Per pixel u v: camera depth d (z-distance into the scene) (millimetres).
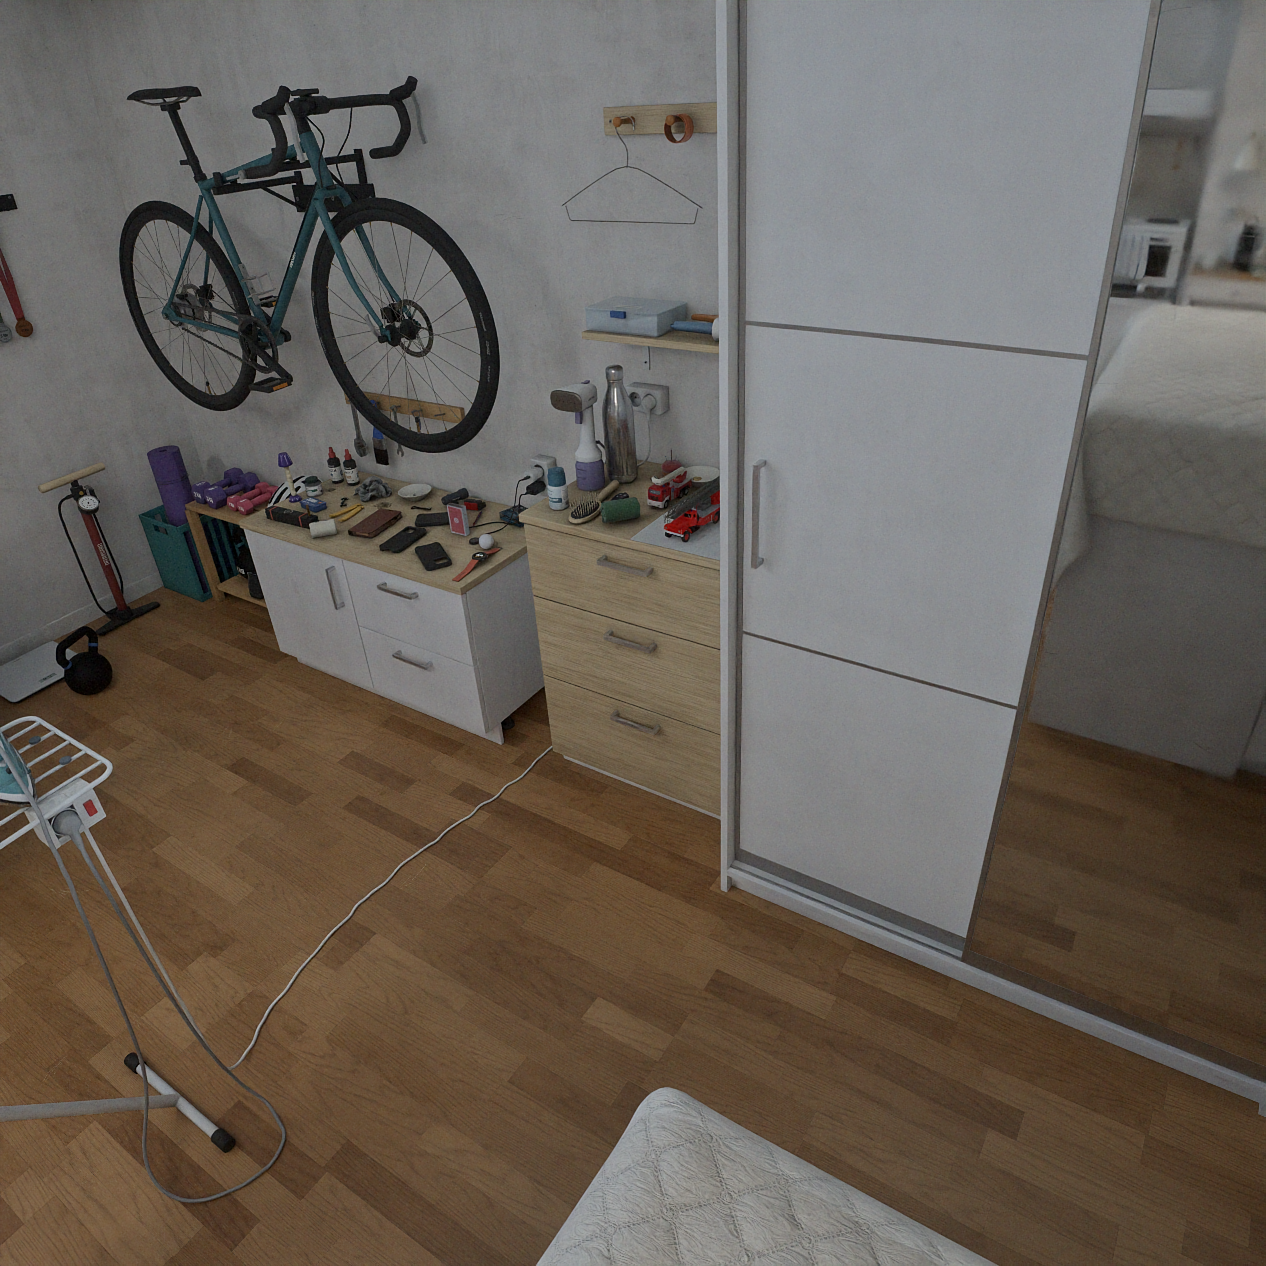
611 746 2458
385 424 2629
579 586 2233
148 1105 1708
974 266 1278
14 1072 1859
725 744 1968
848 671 1740
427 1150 1693
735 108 1347
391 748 2765
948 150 1225
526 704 2926
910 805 1811
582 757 2553
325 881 2306
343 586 2717
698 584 2020
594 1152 1677
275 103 1985
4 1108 1459
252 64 2600
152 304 3456
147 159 3068
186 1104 1764
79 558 3463
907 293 1348
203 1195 1630
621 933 2120
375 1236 1560
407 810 2522
